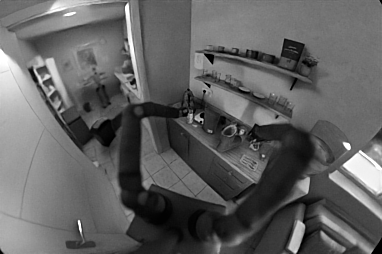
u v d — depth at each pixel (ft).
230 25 2.443
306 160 0.541
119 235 2.011
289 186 0.571
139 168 1.247
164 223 1.307
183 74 4.473
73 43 6.320
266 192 0.672
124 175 1.102
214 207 1.516
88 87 9.532
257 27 1.975
